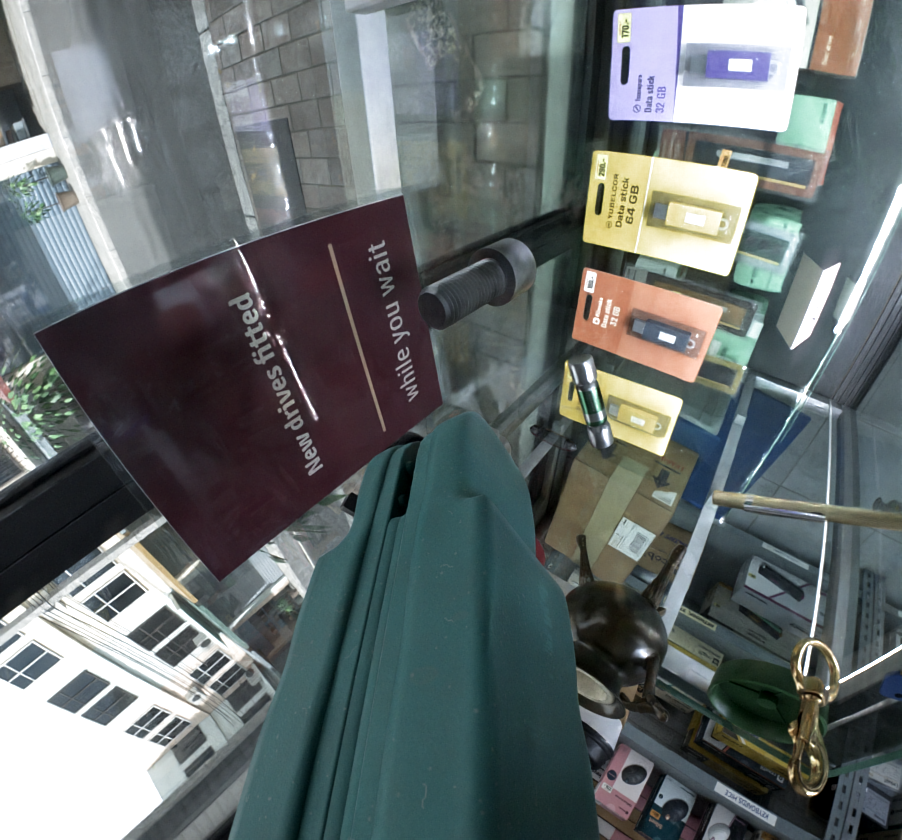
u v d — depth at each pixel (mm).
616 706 202
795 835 570
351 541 60
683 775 705
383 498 66
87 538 346
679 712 1136
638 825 695
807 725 161
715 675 259
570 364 203
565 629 57
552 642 51
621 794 722
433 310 171
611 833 792
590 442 224
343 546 60
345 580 54
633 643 201
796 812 860
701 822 675
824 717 200
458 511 52
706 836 634
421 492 61
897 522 134
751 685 248
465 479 59
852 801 585
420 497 60
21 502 289
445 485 59
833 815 576
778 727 245
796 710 230
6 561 286
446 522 51
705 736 859
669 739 1081
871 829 633
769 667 228
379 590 51
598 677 194
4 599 291
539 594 53
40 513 302
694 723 974
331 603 52
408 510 59
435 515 54
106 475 344
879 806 638
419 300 173
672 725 1110
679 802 706
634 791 723
